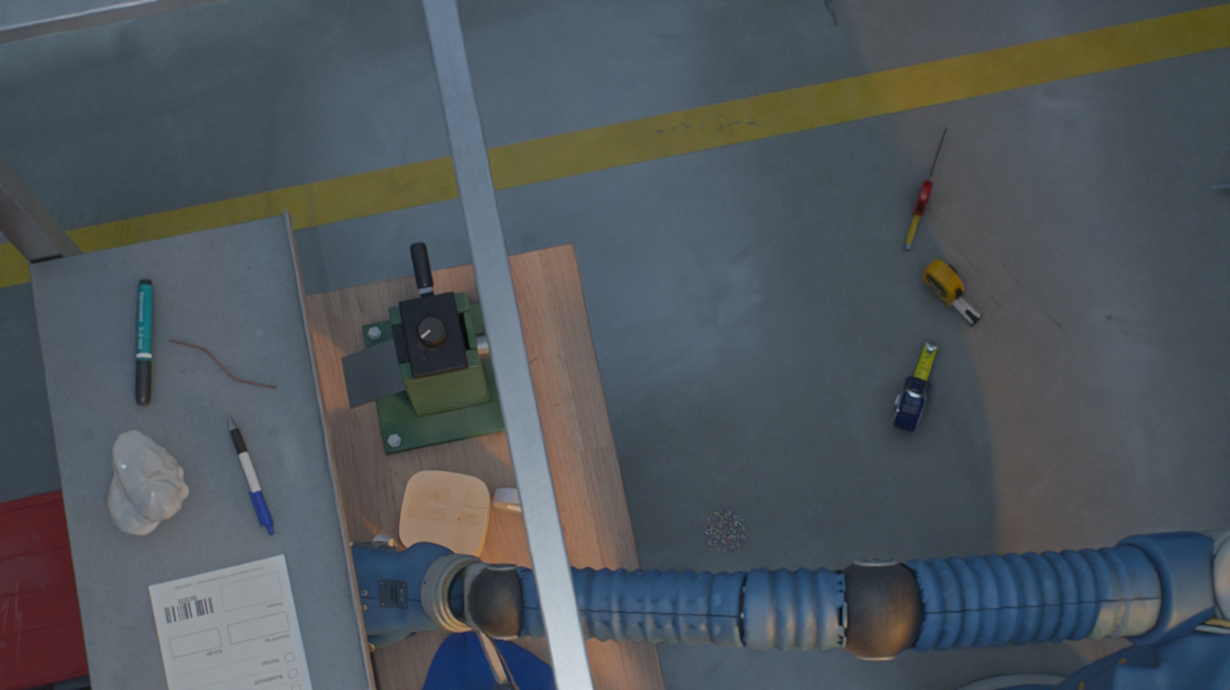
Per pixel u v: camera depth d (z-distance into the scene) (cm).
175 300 250.8
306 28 408.4
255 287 251.0
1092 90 403.9
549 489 184.9
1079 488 387.2
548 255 306.2
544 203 400.2
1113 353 392.7
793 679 380.2
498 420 299.8
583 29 407.7
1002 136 402.1
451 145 191.9
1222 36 406.0
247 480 245.4
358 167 402.2
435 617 256.6
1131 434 389.3
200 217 400.3
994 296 395.3
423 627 261.3
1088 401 390.7
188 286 251.2
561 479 299.0
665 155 402.0
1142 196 399.2
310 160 402.6
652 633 246.1
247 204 400.7
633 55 406.5
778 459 389.0
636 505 387.4
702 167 401.4
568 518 297.8
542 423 300.8
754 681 380.2
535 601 248.7
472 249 189.7
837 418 390.6
